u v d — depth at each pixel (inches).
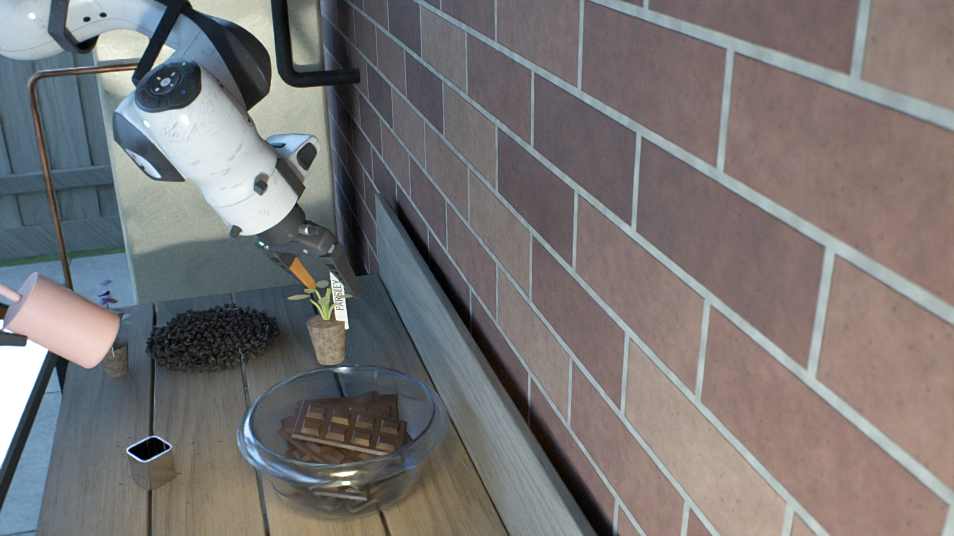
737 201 23.42
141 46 73.43
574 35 32.14
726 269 24.37
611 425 33.45
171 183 78.28
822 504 21.46
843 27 18.65
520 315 42.32
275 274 84.03
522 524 41.27
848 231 19.36
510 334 44.23
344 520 44.54
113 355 56.03
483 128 44.18
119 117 37.27
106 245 163.36
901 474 18.66
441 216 54.78
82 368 58.09
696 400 26.91
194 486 47.05
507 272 43.42
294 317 64.17
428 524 44.20
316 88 78.63
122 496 46.34
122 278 151.26
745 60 22.24
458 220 51.03
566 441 38.41
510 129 40.28
